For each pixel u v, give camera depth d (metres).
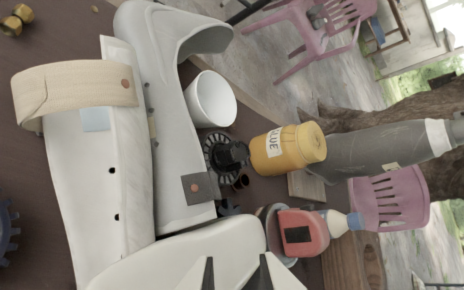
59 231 0.271
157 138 0.306
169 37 0.361
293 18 2.170
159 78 0.332
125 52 0.257
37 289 0.248
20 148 0.264
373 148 0.528
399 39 5.665
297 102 2.807
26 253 0.249
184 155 0.305
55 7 0.321
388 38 5.708
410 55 5.804
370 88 5.196
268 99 2.407
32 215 0.259
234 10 2.352
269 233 0.441
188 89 0.403
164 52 0.348
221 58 2.056
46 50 0.302
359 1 2.429
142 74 0.331
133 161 0.245
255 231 0.345
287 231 0.446
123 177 0.235
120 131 0.237
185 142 0.311
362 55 5.367
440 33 5.574
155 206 0.293
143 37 0.340
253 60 2.381
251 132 0.541
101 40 0.239
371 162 0.537
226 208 0.429
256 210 0.480
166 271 0.234
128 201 0.238
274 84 2.520
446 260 6.559
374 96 5.274
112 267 0.203
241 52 2.274
